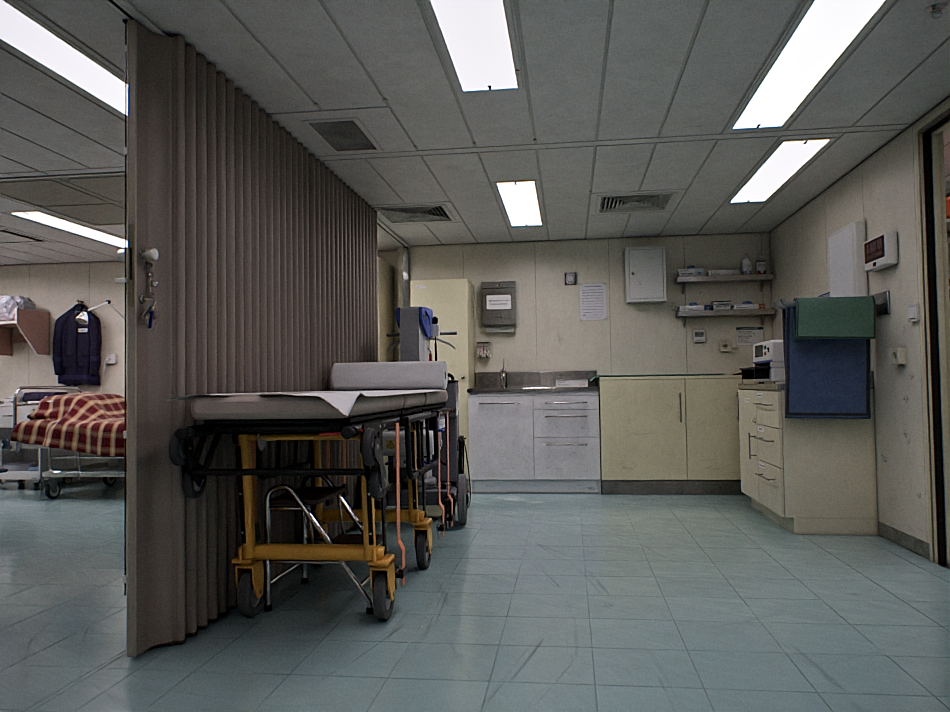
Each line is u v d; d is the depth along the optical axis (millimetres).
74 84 2900
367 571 3372
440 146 3736
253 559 2667
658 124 3465
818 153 3928
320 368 3845
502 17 2425
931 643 2348
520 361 6220
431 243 6277
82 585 3204
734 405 5489
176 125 2491
